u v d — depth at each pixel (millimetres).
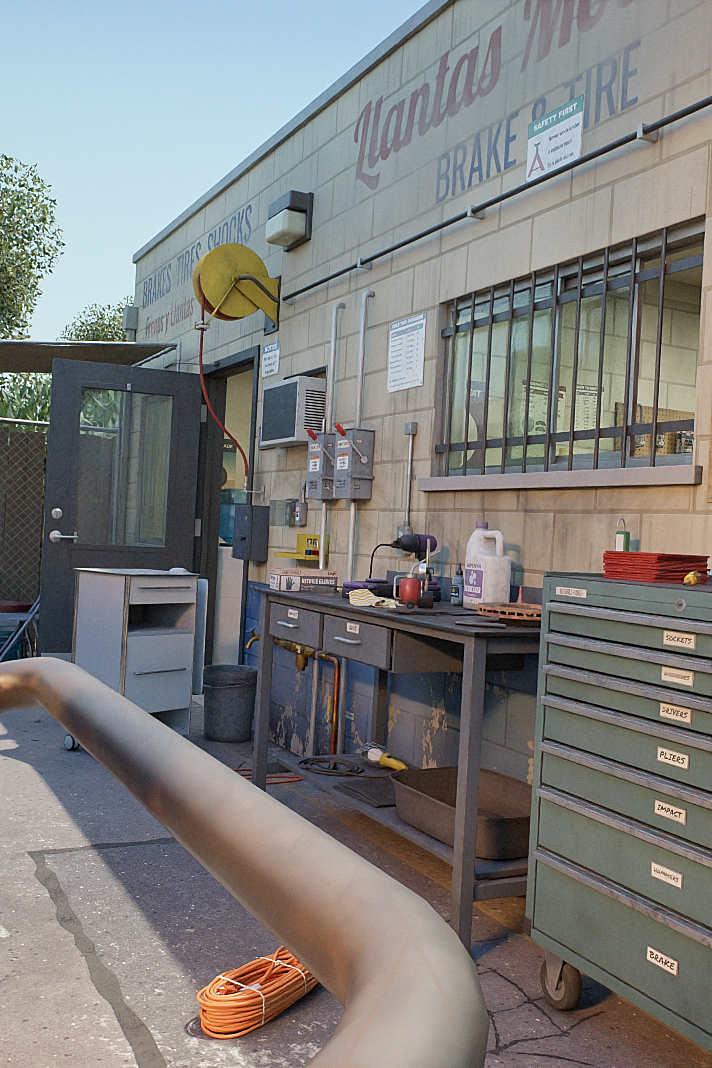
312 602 3522
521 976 2616
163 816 279
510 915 3039
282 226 5157
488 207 3755
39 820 3738
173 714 5047
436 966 164
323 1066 143
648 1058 2230
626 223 3080
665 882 2077
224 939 2751
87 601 4836
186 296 7081
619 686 2196
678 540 2825
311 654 4597
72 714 390
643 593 2173
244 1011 2256
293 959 2457
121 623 4675
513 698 3472
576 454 3354
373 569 4425
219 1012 2228
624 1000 2507
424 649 3145
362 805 3358
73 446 6293
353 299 4728
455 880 2678
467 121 3906
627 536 2904
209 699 5270
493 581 3337
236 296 5454
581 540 3195
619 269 3208
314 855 211
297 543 5159
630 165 3074
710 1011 1959
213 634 6725
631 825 2151
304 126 5350
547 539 3348
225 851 235
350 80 4807
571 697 2371
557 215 3383
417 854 3575
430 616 3053
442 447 3997
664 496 2881
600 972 2236
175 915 2901
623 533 2905
